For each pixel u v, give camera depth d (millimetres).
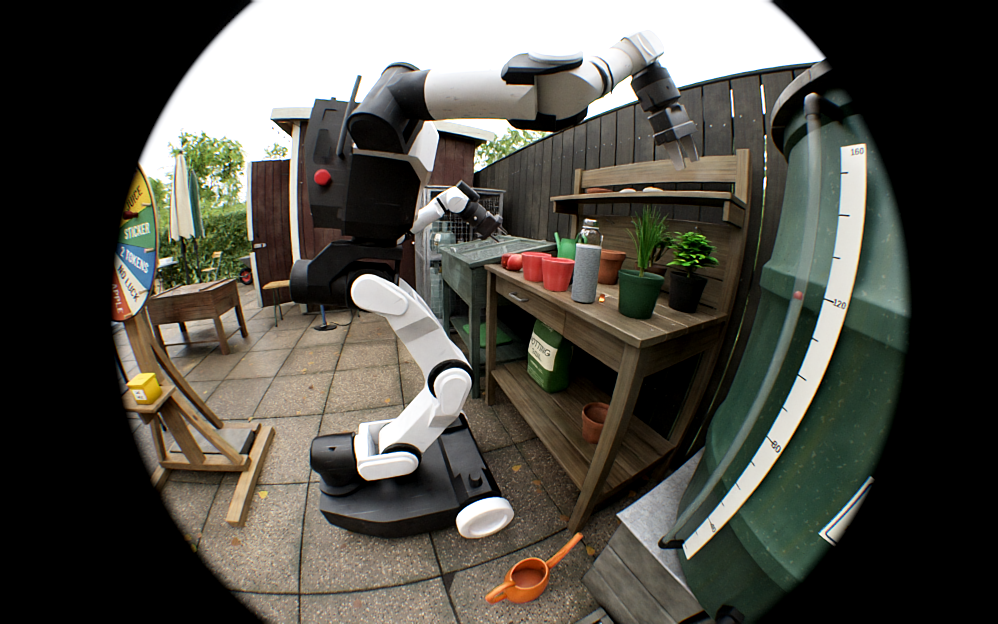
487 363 1415
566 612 470
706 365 772
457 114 331
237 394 1162
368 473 677
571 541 614
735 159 589
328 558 529
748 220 663
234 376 1319
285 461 855
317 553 531
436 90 296
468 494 722
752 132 563
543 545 710
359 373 1675
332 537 609
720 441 325
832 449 122
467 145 2868
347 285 550
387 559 593
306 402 1282
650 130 952
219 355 1509
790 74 358
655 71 333
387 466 699
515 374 1402
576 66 261
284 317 2506
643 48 290
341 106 392
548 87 291
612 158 1197
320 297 538
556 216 1724
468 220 957
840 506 91
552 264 784
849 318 124
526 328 2280
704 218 821
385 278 592
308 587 405
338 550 570
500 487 960
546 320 880
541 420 1055
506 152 19872
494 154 22372
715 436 347
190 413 537
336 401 1351
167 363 518
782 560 123
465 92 294
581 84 283
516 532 761
